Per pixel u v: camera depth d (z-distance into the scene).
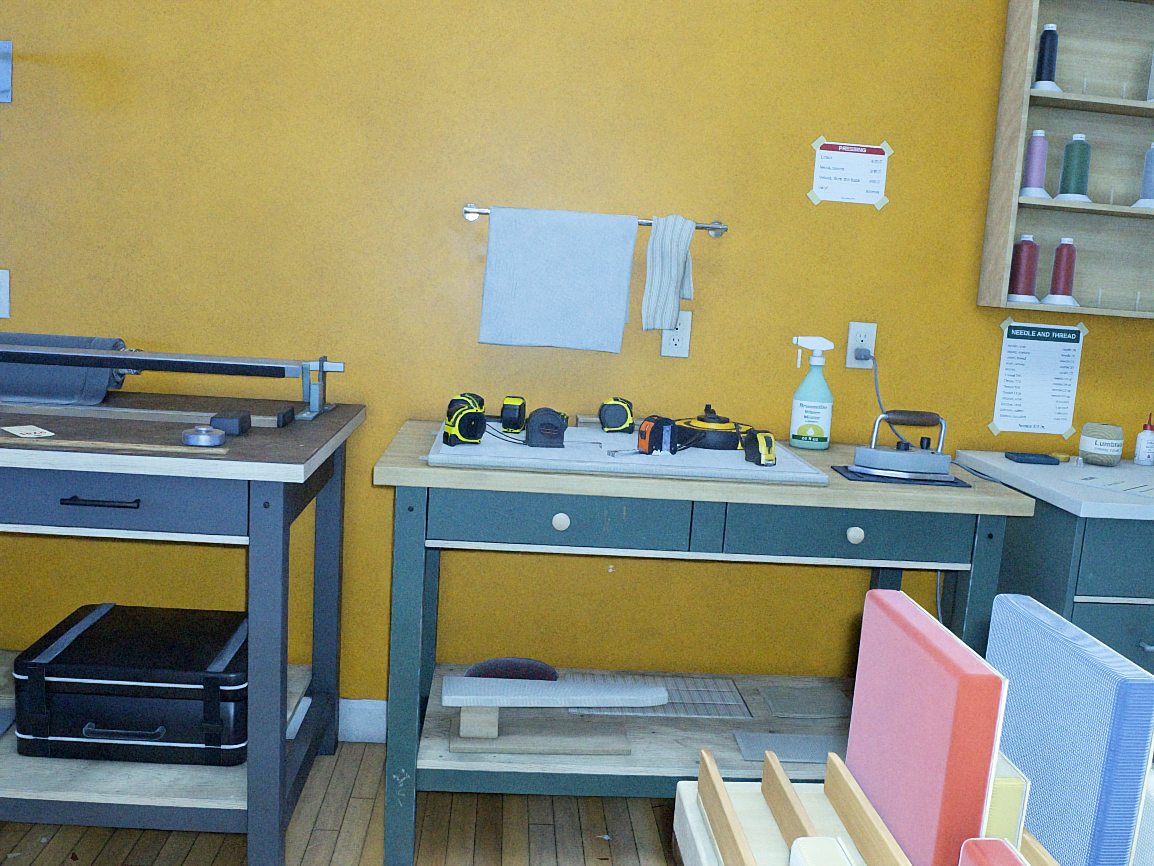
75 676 1.932
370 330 2.446
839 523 2.002
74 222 2.364
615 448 2.123
